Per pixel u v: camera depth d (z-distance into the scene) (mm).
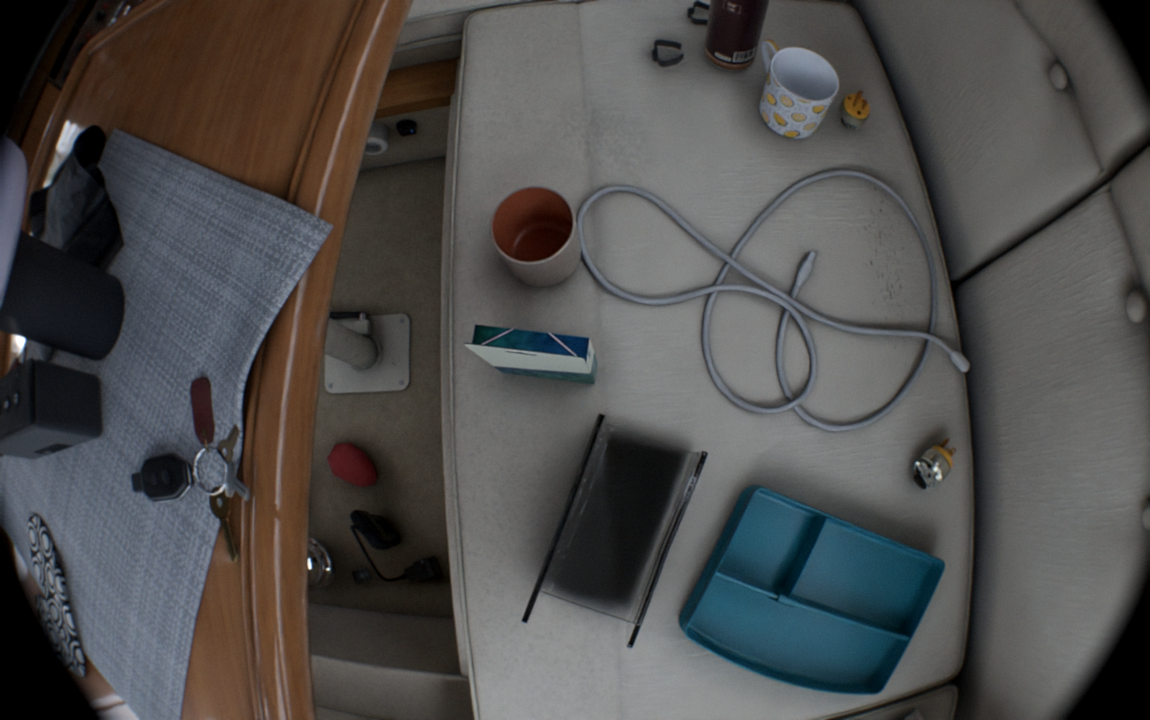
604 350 582
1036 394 418
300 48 394
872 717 467
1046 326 404
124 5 986
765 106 593
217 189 365
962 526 503
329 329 858
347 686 629
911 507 512
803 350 558
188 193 369
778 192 599
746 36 560
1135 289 284
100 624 294
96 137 397
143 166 385
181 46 424
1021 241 463
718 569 486
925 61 544
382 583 965
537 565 535
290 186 351
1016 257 453
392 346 1058
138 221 371
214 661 288
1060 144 346
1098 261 319
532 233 604
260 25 410
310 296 334
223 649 290
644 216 600
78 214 365
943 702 454
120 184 386
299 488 317
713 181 605
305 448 327
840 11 660
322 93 363
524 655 516
